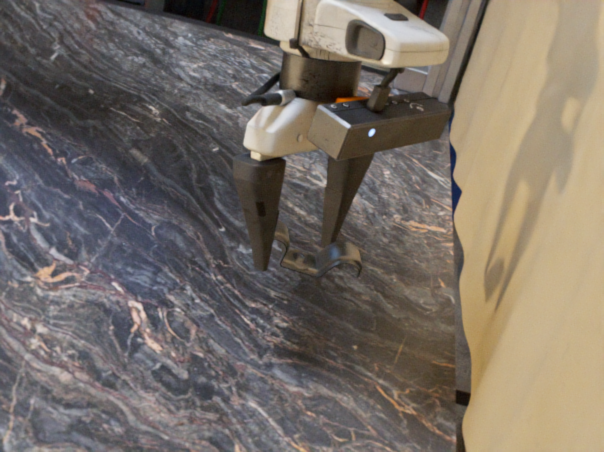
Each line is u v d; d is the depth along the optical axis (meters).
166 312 0.697
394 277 0.823
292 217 0.869
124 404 0.600
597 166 0.527
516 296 0.645
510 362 0.601
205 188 0.875
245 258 0.789
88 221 0.776
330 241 0.707
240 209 0.858
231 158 0.941
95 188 0.825
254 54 1.216
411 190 0.981
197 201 0.851
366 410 0.658
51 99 0.958
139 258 0.749
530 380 0.548
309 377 0.674
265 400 0.640
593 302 0.454
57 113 0.933
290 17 0.584
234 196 0.876
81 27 1.159
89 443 0.560
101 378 0.615
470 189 0.910
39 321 0.648
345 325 0.742
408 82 1.228
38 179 0.813
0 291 0.664
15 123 0.893
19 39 1.080
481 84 1.047
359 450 0.619
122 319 0.676
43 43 1.085
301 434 0.619
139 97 1.014
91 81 1.021
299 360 0.689
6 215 0.751
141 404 0.604
